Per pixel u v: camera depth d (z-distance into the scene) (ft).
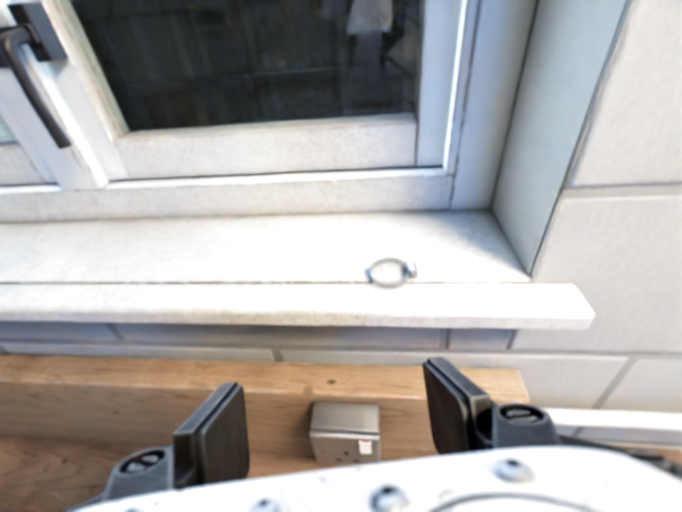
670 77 0.724
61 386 1.537
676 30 0.674
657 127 0.787
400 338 1.349
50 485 1.768
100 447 1.903
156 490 0.208
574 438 0.241
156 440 1.827
